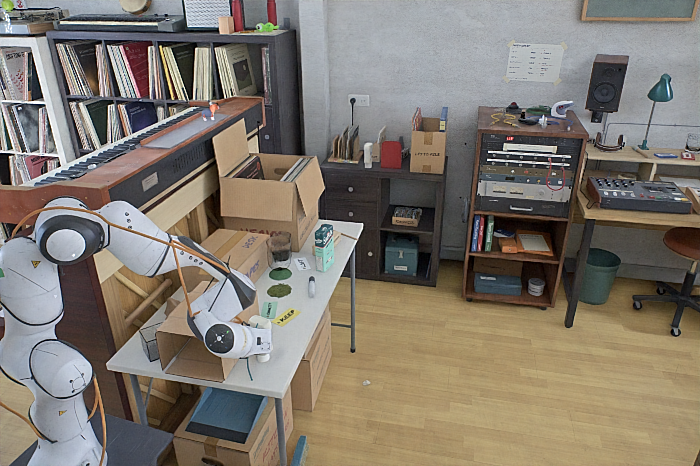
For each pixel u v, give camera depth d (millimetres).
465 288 3264
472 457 2204
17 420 2396
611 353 2806
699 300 3084
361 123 3474
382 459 2196
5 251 1057
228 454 1894
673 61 2928
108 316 1696
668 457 2201
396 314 3136
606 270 3093
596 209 2693
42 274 1087
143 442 1403
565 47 3015
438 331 2985
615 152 3015
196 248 1233
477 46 3118
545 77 3106
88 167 1807
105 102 3619
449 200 3566
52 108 3365
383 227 3315
